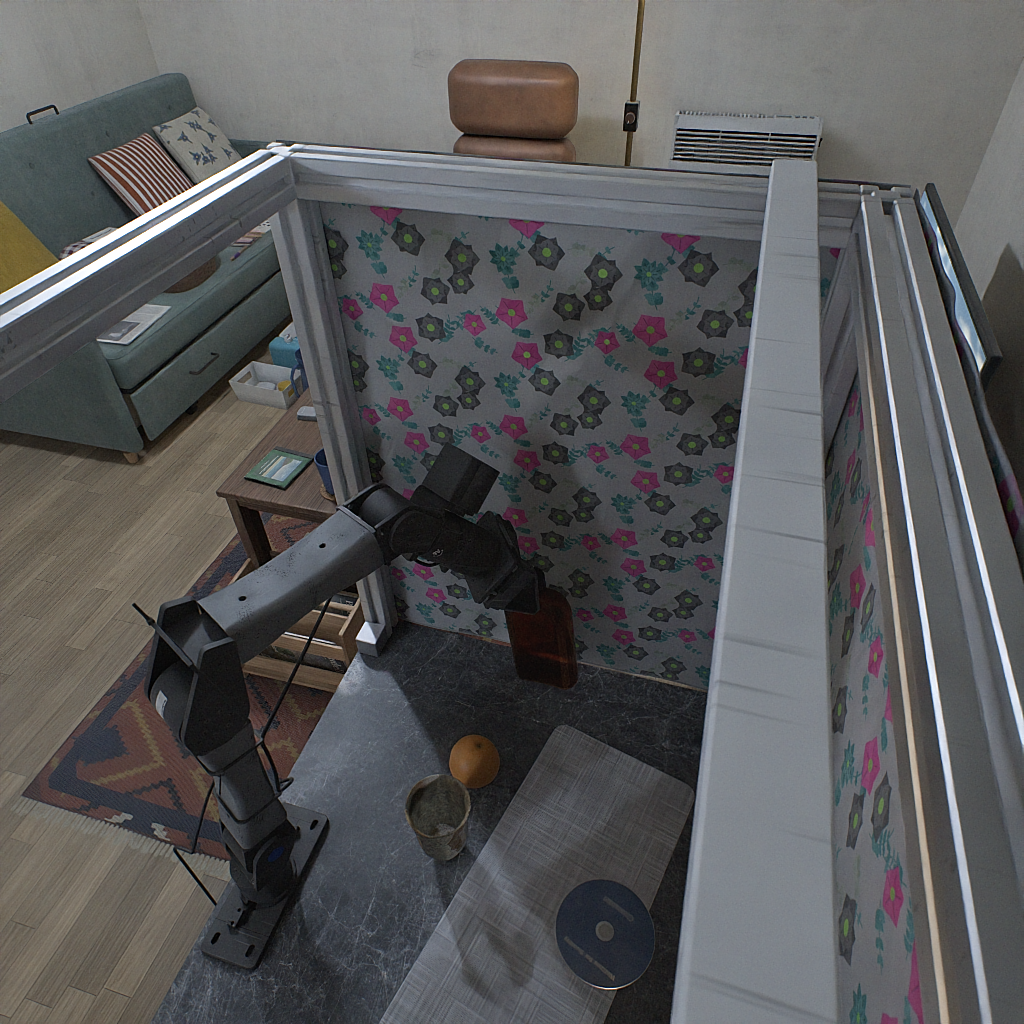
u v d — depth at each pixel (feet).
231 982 2.784
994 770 0.749
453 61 10.913
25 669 6.807
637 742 3.486
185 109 11.845
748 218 2.064
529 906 2.954
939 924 0.716
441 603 3.864
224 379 10.518
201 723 2.141
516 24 10.374
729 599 0.852
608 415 2.778
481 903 2.966
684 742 3.482
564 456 2.975
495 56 10.712
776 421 1.113
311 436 6.627
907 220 1.819
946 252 4.848
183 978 2.799
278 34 11.367
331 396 2.932
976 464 1.109
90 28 10.925
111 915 5.210
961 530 1.043
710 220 2.071
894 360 1.335
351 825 3.218
